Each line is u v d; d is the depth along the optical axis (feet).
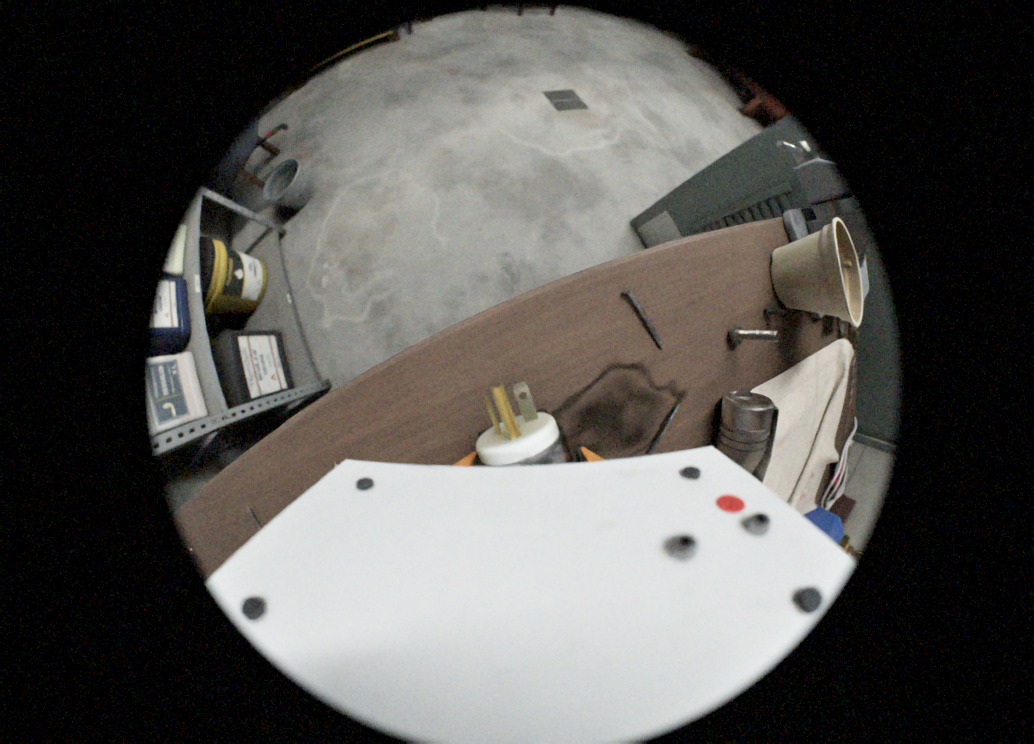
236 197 2.242
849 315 0.319
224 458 1.800
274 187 2.125
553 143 3.064
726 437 0.523
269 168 2.314
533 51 2.581
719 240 0.527
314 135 2.385
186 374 0.978
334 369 3.152
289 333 2.679
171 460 0.955
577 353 0.517
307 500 0.189
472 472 0.269
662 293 0.524
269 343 2.368
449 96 2.672
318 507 0.183
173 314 0.815
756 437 0.459
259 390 2.069
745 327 0.571
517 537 0.172
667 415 0.564
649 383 0.547
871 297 0.751
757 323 0.577
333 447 0.478
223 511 0.438
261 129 1.948
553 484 0.241
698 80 2.975
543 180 3.155
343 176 2.705
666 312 0.531
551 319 0.502
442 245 3.134
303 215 2.699
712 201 1.904
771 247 0.556
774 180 1.114
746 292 0.558
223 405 1.261
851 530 0.691
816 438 0.701
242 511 0.452
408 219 3.008
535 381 0.514
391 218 2.968
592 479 0.244
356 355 3.176
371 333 3.169
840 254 0.363
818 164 0.308
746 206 1.553
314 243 2.825
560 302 0.500
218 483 0.427
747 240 0.540
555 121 2.992
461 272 3.222
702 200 2.012
